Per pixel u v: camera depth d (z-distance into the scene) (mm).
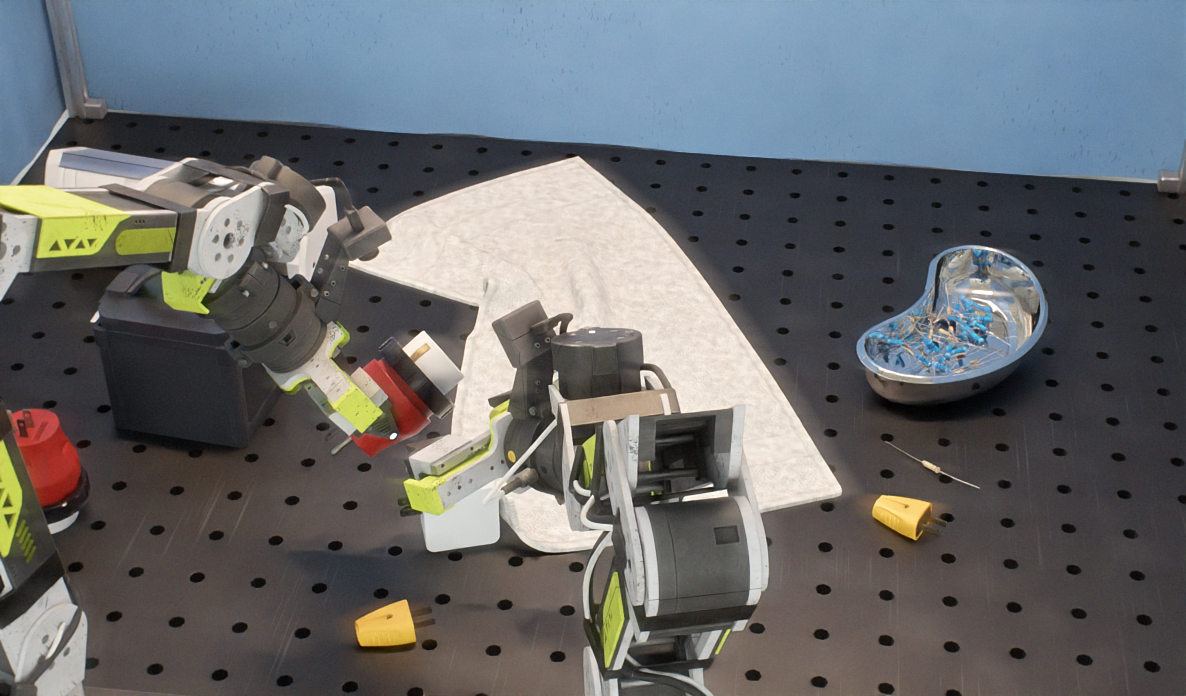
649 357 1734
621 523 956
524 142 2074
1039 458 1622
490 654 1436
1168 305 1817
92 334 1766
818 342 1762
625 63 2010
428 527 1500
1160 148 1990
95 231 1119
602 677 1110
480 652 1425
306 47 2049
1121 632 1448
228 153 2048
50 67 2072
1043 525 1550
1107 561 1515
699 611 938
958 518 1556
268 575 1494
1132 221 1944
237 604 1467
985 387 1675
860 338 1686
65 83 2084
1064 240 1913
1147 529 1547
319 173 2014
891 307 1814
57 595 1201
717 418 931
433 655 1422
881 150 2032
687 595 921
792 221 1951
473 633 1442
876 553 1520
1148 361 1741
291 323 1317
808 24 1951
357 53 2040
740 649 1429
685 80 2007
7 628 1167
